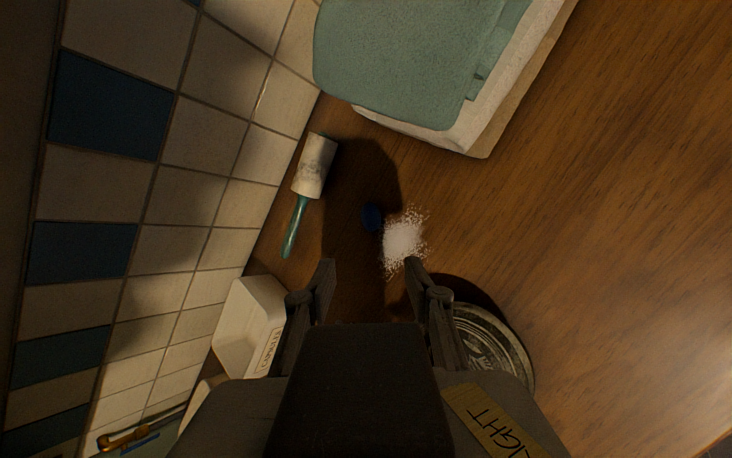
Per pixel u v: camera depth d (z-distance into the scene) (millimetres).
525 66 280
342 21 297
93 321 437
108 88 305
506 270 318
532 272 304
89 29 273
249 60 387
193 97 366
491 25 214
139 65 312
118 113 322
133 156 355
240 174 475
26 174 305
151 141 360
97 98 304
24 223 325
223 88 384
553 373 290
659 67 253
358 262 437
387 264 407
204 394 551
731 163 228
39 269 352
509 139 321
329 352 63
